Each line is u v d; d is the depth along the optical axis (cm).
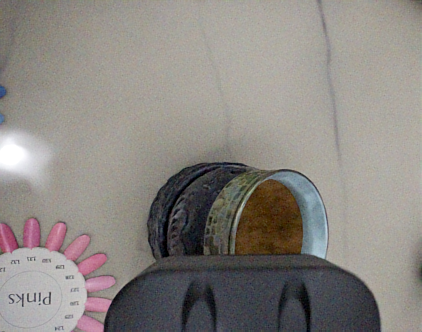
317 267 8.2
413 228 42.7
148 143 33.4
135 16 32.9
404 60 41.9
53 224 31.1
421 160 42.9
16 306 30.2
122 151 32.7
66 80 31.2
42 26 30.6
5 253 29.9
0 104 29.8
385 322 41.8
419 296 43.2
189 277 7.8
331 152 39.2
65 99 31.2
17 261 30.2
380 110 41.0
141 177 33.3
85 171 31.8
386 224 41.5
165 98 33.8
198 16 34.6
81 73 31.6
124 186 32.8
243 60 36.0
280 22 37.1
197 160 34.8
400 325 42.4
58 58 31.0
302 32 37.9
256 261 9.2
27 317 30.5
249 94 36.3
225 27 35.4
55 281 31.1
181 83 34.2
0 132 29.8
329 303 8.1
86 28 31.6
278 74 37.2
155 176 33.7
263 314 8.0
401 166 42.0
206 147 35.1
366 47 40.3
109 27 32.2
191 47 34.4
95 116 32.0
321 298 8.1
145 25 33.1
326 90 38.9
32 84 30.5
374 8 40.5
